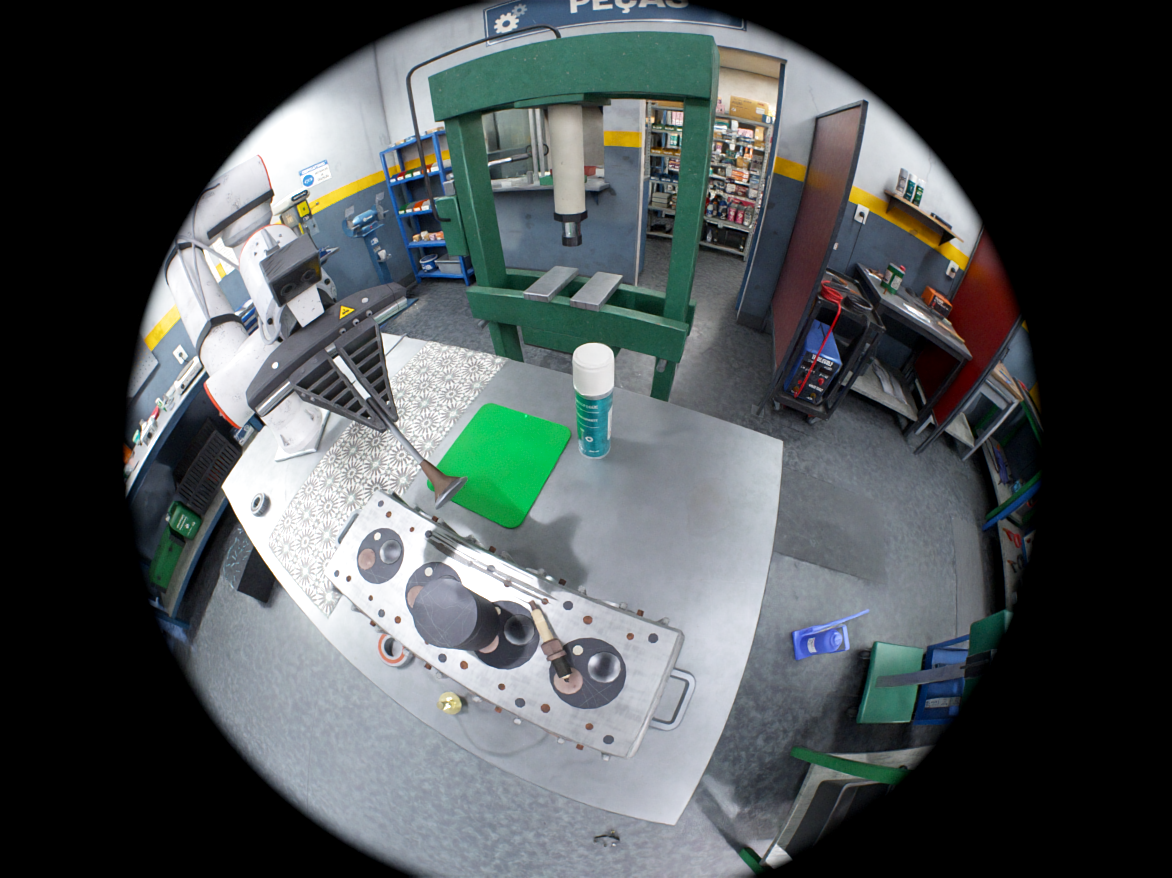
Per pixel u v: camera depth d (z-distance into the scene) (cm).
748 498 51.7
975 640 37.8
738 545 47.1
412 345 80.8
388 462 58.0
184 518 98.9
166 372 90.3
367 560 32.7
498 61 35.8
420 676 36.3
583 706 24.4
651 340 90.0
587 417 48.4
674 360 92.1
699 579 44.5
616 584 44.8
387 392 21.3
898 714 62.5
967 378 101.9
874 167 89.3
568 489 54.1
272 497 53.4
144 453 64.1
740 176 312.6
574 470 56.2
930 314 114.3
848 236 136.4
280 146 93.9
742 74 196.8
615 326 91.3
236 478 56.5
